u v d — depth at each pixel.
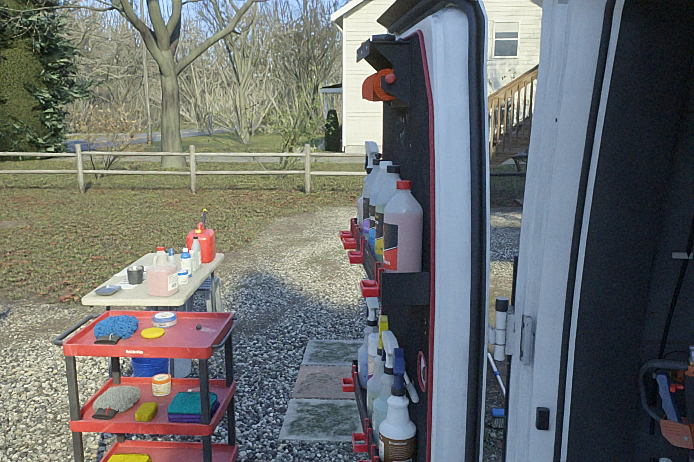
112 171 14.215
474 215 1.256
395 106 1.741
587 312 1.182
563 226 1.151
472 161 1.256
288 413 3.794
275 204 12.553
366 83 1.682
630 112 1.050
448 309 1.308
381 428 1.493
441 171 1.293
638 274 1.155
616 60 1.016
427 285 1.350
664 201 1.217
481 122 1.251
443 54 1.301
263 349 4.834
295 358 4.678
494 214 11.177
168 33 20.045
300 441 3.490
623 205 1.113
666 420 1.199
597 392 1.216
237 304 5.977
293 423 3.672
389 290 1.345
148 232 9.649
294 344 4.950
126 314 2.913
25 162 22.260
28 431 3.593
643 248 1.139
